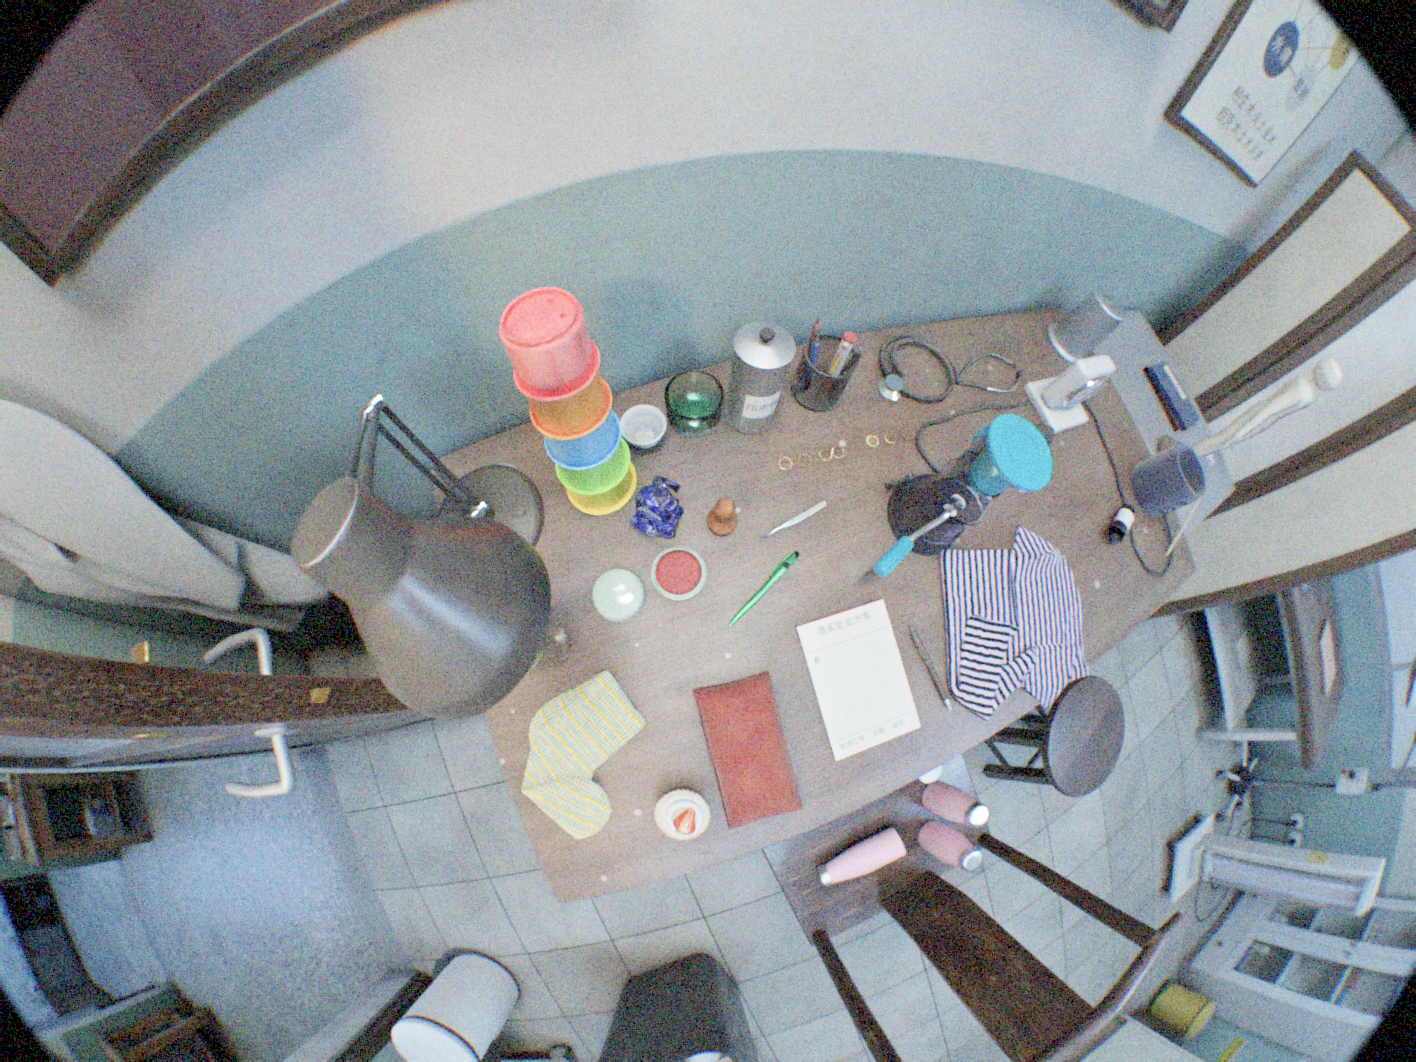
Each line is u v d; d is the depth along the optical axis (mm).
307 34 84
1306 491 556
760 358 510
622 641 597
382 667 216
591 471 521
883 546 638
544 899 1102
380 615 195
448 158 253
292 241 239
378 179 238
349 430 502
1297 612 688
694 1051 608
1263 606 1140
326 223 246
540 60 201
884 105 303
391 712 417
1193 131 227
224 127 108
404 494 709
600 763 550
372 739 1197
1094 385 614
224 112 97
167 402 273
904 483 657
